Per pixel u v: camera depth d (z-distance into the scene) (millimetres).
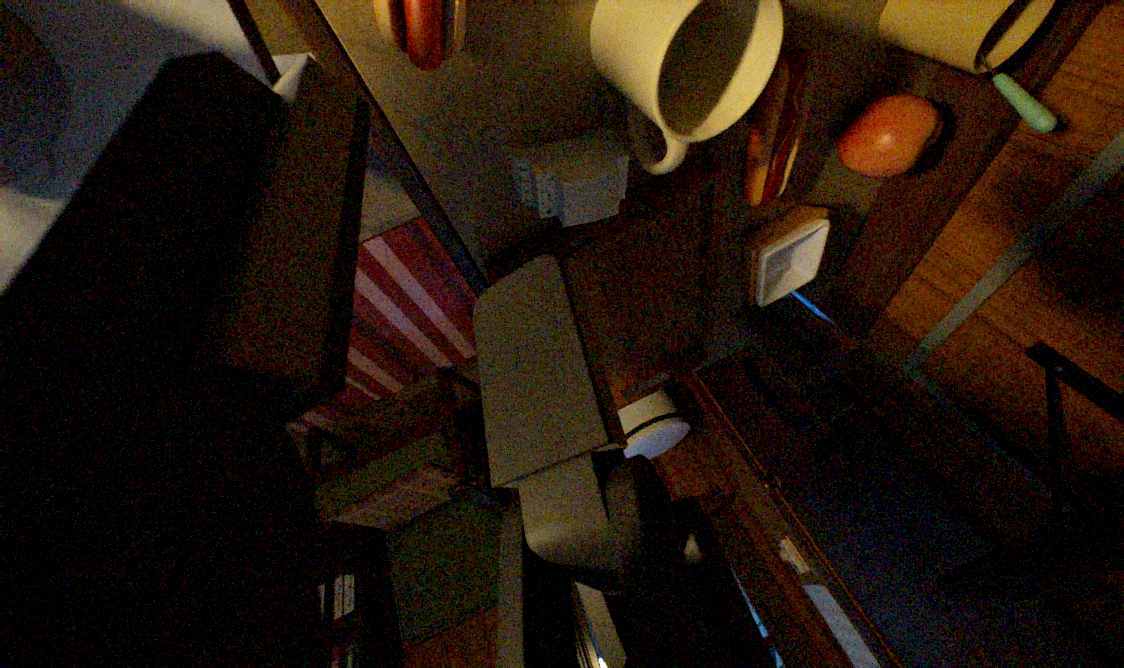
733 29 234
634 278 450
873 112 363
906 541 825
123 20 279
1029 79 337
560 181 261
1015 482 533
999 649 704
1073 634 531
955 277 490
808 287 647
